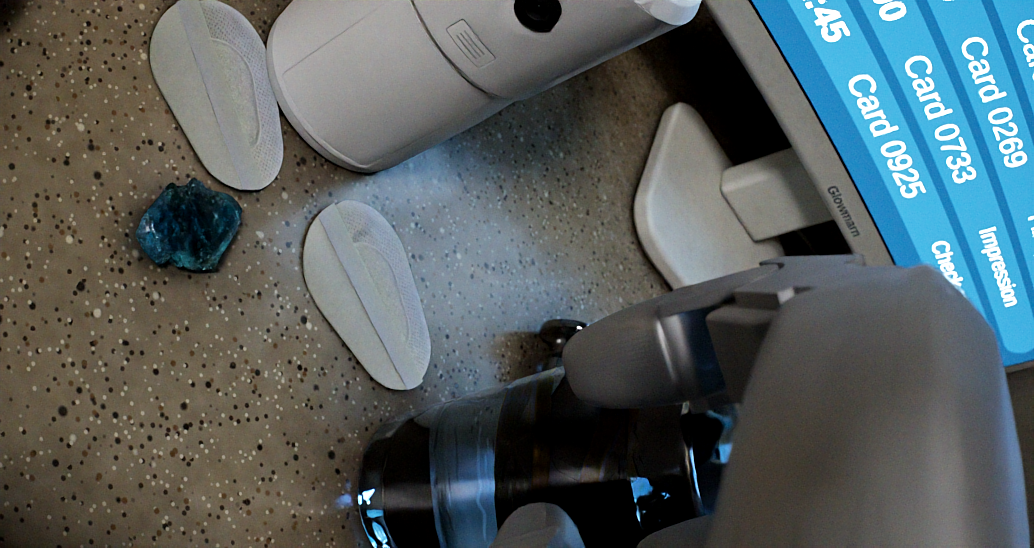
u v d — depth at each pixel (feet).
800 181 1.882
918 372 0.313
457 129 1.079
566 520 0.567
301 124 1.086
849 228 1.831
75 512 0.746
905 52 1.462
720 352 0.570
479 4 0.882
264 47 1.078
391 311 1.149
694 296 0.596
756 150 2.333
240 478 0.914
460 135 1.362
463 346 1.255
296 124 1.082
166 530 0.824
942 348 0.324
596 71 1.760
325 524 0.989
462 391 1.231
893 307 0.370
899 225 1.779
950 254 1.793
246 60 1.050
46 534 0.713
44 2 0.823
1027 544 0.368
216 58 1.002
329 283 1.076
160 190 0.915
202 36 0.990
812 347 0.371
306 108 1.056
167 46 0.949
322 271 1.071
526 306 1.393
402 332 1.157
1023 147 1.520
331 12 0.990
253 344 0.973
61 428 0.758
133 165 0.892
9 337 0.733
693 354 0.615
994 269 1.783
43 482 0.727
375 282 1.139
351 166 1.141
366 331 1.104
